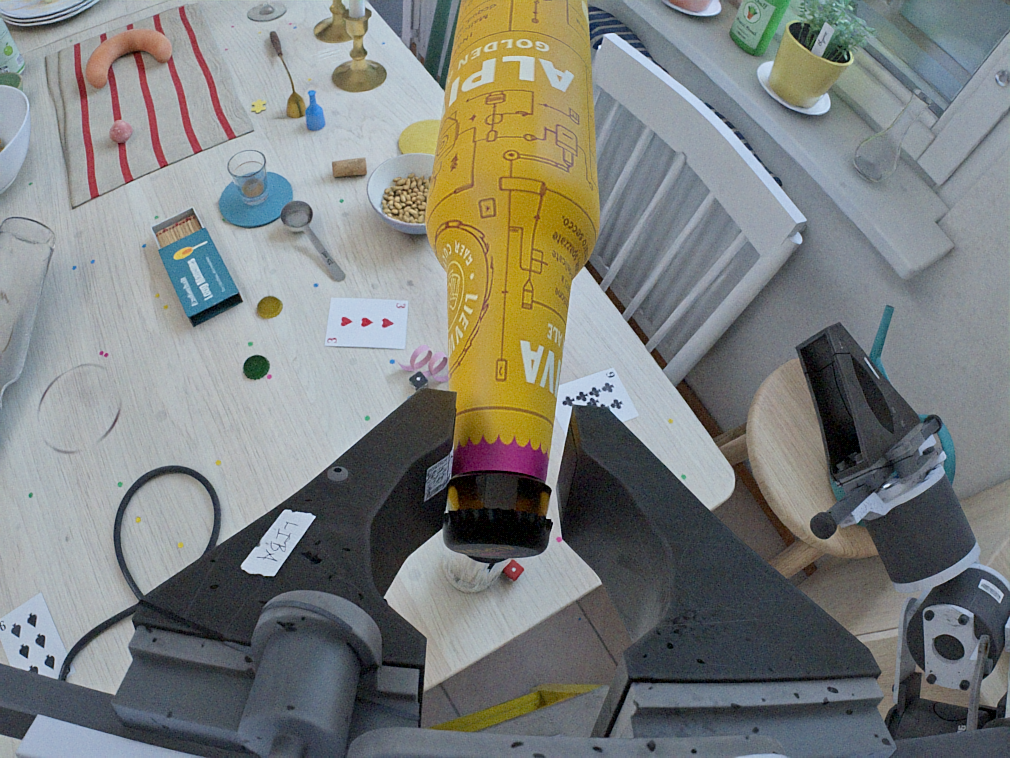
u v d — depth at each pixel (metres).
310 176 0.761
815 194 0.954
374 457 0.118
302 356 0.647
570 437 0.144
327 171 0.769
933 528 0.291
